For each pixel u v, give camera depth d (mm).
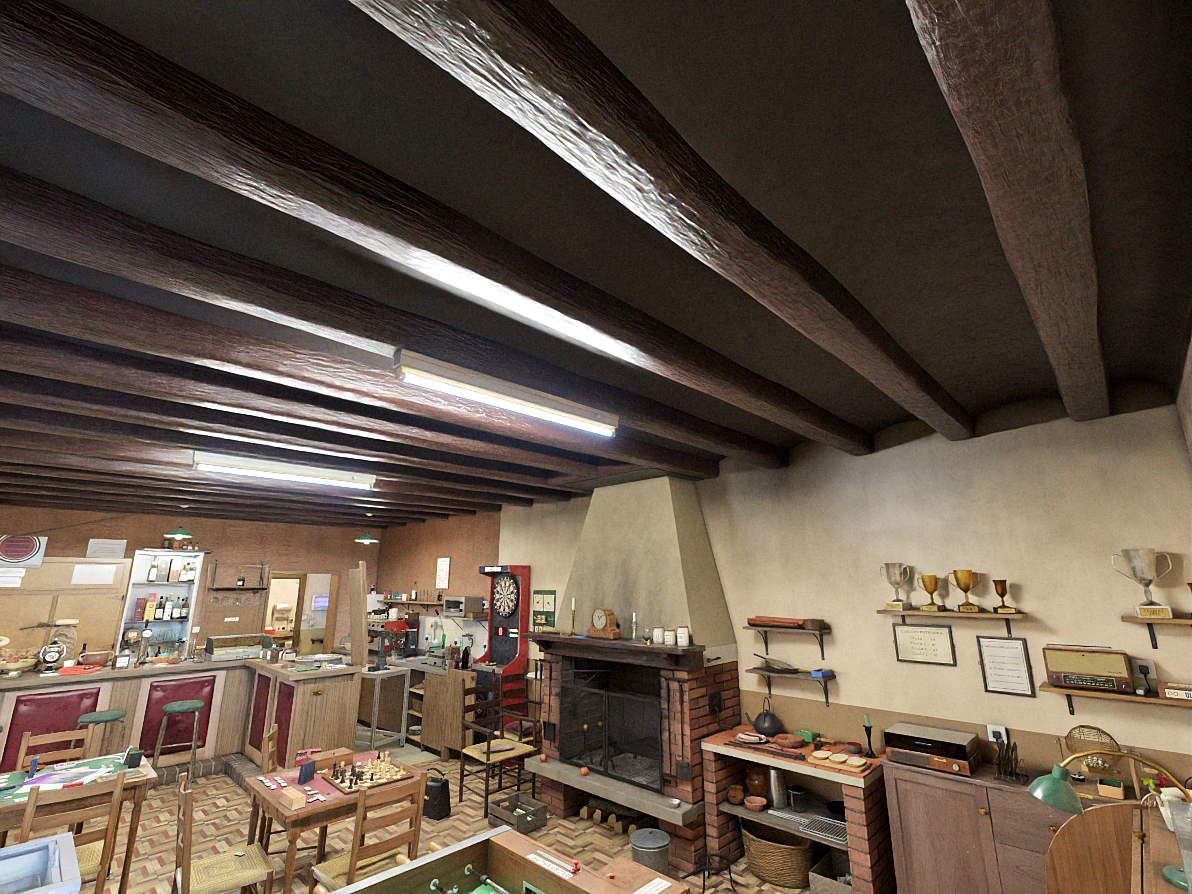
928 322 2298
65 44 965
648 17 1039
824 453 4157
